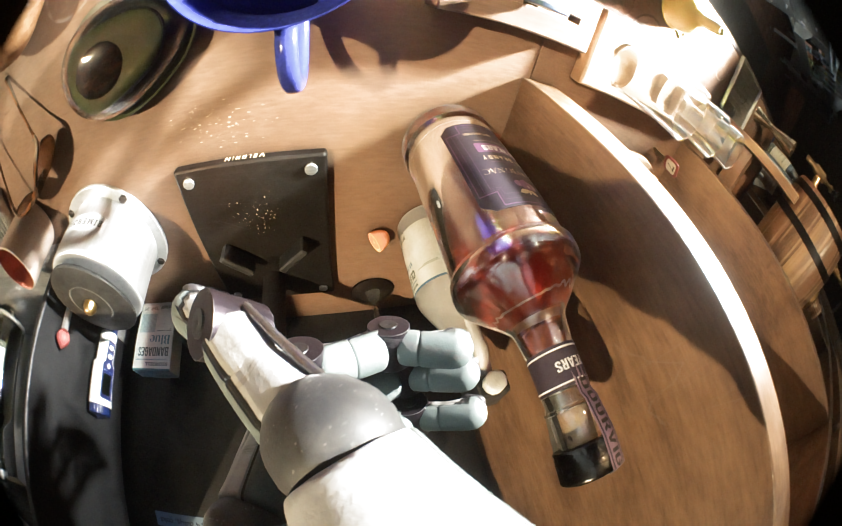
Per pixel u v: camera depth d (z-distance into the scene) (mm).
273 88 190
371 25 170
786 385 141
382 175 289
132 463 234
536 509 237
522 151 250
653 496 111
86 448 154
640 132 299
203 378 360
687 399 107
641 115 276
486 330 349
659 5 149
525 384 273
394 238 367
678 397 114
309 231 307
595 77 214
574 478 107
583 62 205
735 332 83
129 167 183
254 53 161
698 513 72
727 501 56
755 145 211
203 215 248
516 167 195
